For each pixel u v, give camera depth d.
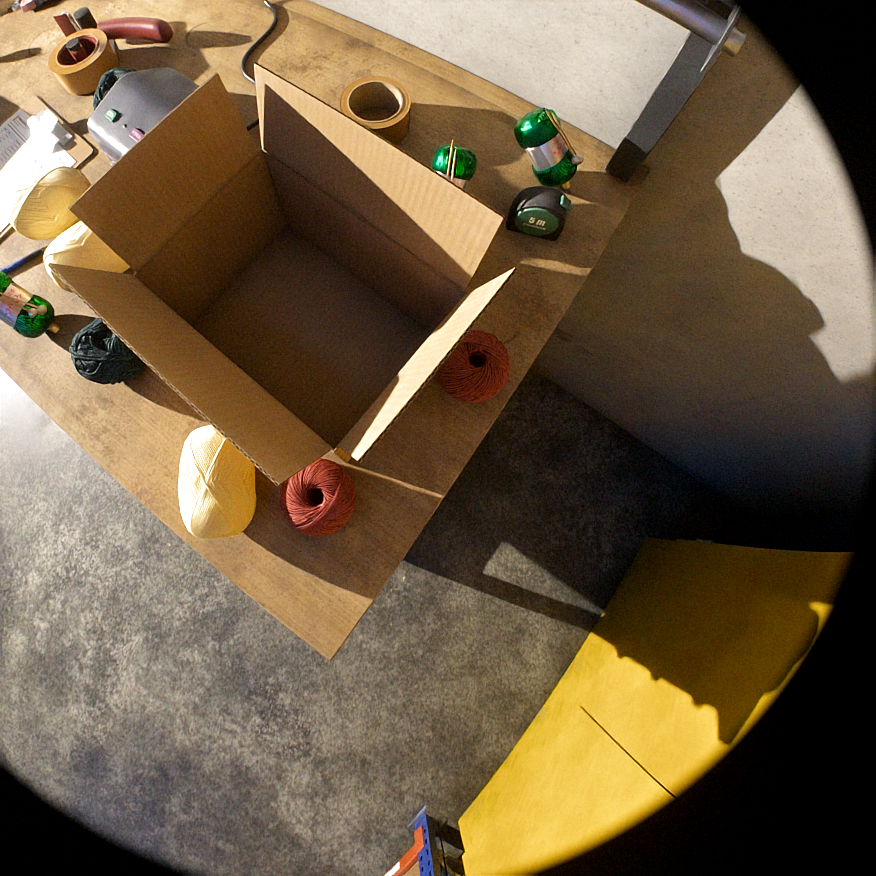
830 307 0.595
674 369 1.003
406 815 1.171
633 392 1.205
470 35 0.643
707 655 0.801
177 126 0.407
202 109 0.416
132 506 1.438
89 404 0.589
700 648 0.832
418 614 1.319
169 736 1.255
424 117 0.678
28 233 0.605
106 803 1.197
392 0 0.667
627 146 0.582
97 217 0.398
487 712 1.238
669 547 1.193
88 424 0.582
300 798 1.197
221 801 1.200
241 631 1.329
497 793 1.109
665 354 0.982
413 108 0.684
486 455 1.426
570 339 1.195
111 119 0.550
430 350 0.376
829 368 0.682
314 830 1.169
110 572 1.388
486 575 1.337
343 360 0.584
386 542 0.529
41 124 0.704
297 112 0.412
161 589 1.369
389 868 1.124
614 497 1.373
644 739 0.794
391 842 1.149
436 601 1.326
